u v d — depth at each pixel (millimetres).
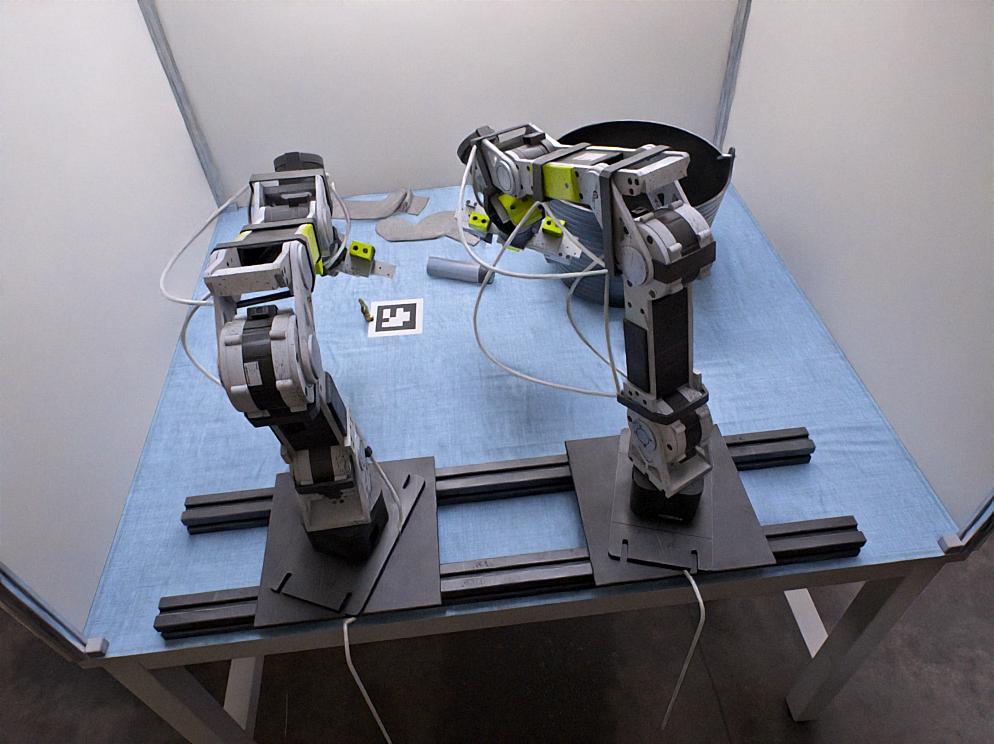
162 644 870
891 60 963
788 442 994
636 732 1413
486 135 876
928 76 894
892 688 1449
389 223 1506
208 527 970
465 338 1241
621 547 883
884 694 1442
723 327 1229
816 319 1232
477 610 881
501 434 1082
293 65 1379
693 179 1299
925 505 957
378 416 1120
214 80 1384
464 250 1429
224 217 1561
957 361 897
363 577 860
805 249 1259
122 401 1047
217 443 1096
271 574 880
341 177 1562
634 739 1404
